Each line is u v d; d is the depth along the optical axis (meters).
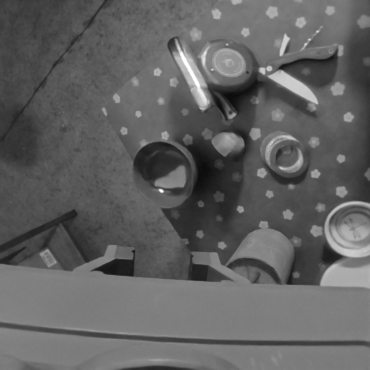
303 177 0.577
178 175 0.656
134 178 0.643
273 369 0.102
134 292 0.132
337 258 0.585
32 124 1.865
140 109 0.676
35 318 0.110
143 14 1.430
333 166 0.551
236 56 0.542
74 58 1.636
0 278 0.129
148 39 1.451
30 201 2.031
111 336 0.109
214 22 0.573
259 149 0.597
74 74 1.660
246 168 0.616
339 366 0.104
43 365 0.091
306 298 0.137
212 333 0.113
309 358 0.107
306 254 0.608
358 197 0.546
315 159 0.561
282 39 0.534
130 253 0.183
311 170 0.568
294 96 0.550
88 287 0.131
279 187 0.599
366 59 0.490
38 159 1.911
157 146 0.639
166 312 0.122
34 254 1.758
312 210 0.584
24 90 1.830
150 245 1.724
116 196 1.736
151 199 0.646
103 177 1.741
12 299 0.118
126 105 0.687
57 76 1.708
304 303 0.134
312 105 0.541
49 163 1.881
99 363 0.083
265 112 0.577
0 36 1.812
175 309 0.124
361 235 0.550
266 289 0.142
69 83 1.686
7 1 1.731
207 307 0.127
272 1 0.525
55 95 1.744
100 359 0.085
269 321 0.121
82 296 0.125
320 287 0.147
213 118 0.618
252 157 0.606
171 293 0.134
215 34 0.577
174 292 0.134
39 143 1.877
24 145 1.934
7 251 2.271
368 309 0.132
